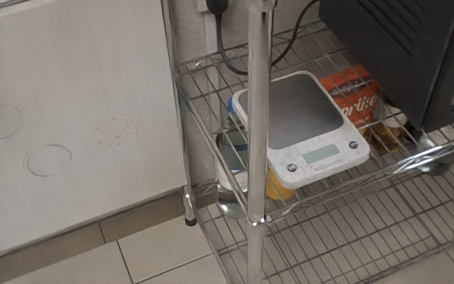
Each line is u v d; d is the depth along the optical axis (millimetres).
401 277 1313
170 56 1009
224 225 1413
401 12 845
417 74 858
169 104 1006
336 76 1158
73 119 942
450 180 1482
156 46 911
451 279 1307
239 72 1009
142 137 1033
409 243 1369
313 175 850
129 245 1384
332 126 908
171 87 981
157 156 1083
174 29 1032
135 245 1384
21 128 912
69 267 1351
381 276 1214
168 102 1002
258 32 566
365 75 1182
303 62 1039
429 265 1331
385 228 1262
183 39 1057
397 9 852
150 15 868
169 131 1051
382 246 1365
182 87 1006
